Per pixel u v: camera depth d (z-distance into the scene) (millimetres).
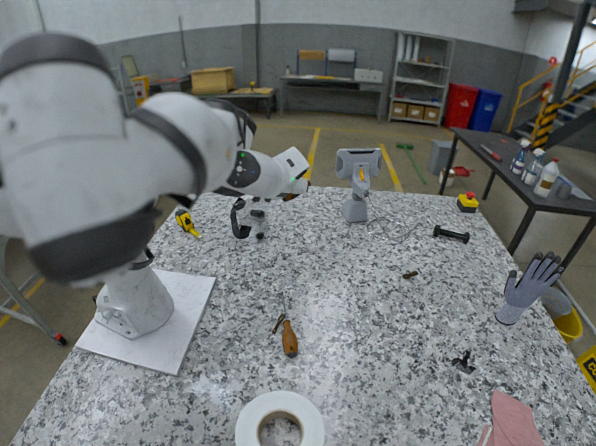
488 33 4378
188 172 238
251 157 482
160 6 4695
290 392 463
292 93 5673
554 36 4105
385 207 1101
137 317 559
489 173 3462
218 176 300
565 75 3033
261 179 492
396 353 583
